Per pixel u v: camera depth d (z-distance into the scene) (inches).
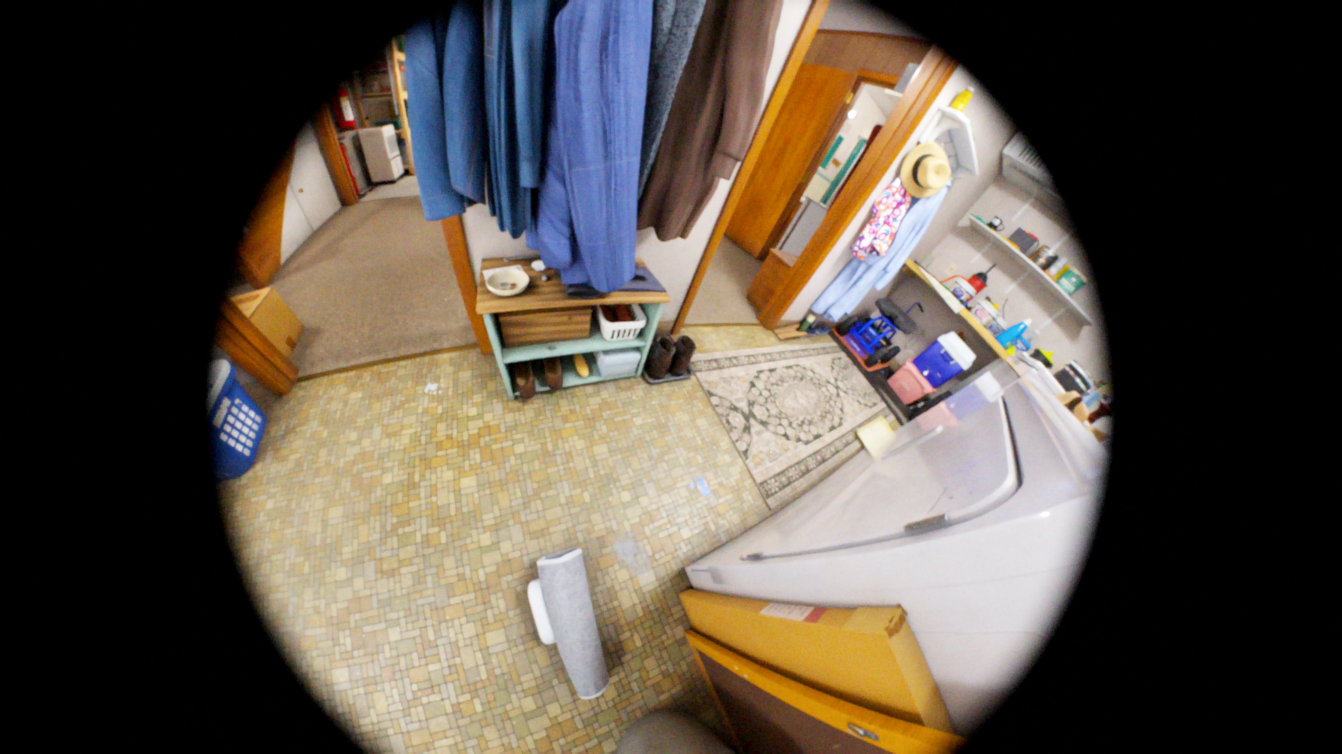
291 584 14.02
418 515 24.11
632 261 24.75
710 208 33.87
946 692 5.62
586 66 9.96
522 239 27.69
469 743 13.54
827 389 63.84
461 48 7.99
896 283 78.98
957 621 5.87
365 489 22.94
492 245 26.52
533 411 36.65
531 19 7.05
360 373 30.00
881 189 38.62
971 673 4.97
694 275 44.42
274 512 16.36
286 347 25.23
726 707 19.75
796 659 11.79
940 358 63.51
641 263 35.96
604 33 8.80
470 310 31.71
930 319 75.01
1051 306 39.43
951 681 5.56
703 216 34.72
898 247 46.45
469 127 11.94
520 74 9.36
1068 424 5.17
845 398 64.57
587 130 12.97
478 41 8.25
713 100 15.61
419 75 8.34
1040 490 4.54
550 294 26.18
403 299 40.38
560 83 9.97
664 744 14.54
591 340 35.96
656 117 15.56
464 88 9.90
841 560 10.83
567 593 21.08
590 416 39.11
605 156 14.95
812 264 53.68
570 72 9.73
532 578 24.97
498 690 17.47
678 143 19.44
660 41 10.66
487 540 25.58
